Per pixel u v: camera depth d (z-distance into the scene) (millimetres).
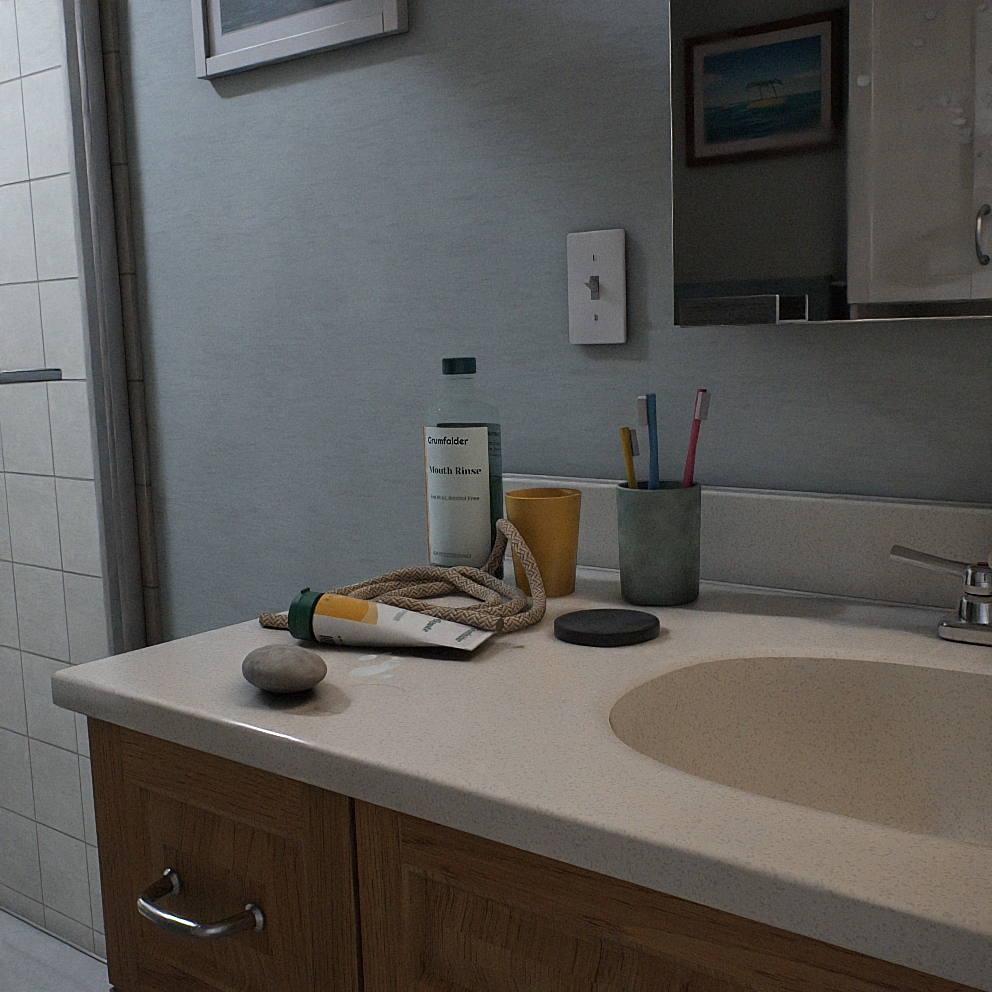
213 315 1655
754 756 942
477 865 722
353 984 807
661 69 1181
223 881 887
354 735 780
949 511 1039
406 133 1396
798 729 943
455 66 1339
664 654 945
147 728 881
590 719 797
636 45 1195
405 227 1416
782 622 1032
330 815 800
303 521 1593
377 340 1467
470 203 1351
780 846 595
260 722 812
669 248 1201
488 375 1366
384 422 1478
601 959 678
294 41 1463
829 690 938
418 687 880
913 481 1078
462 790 692
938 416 1056
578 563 1293
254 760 807
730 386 1179
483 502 1203
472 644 952
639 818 635
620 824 628
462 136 1346
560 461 1319
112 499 1784
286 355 1573
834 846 593
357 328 1486
